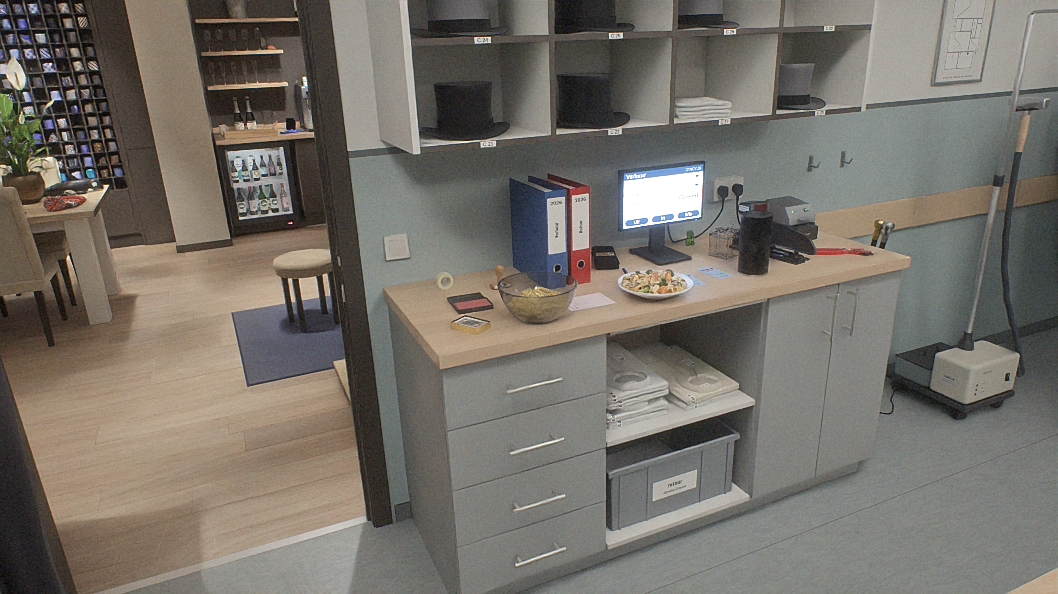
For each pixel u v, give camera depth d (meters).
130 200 6.384
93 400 3.652
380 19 1.935
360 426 2.470
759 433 2.448
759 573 2.330
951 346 3.482
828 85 2.587
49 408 3.585
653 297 2.100
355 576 2.379
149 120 6.255
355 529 2.610
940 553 2.391
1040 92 3.443
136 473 3.005
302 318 4.372
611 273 2.404
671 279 2.173
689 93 2.584
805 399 2.494
